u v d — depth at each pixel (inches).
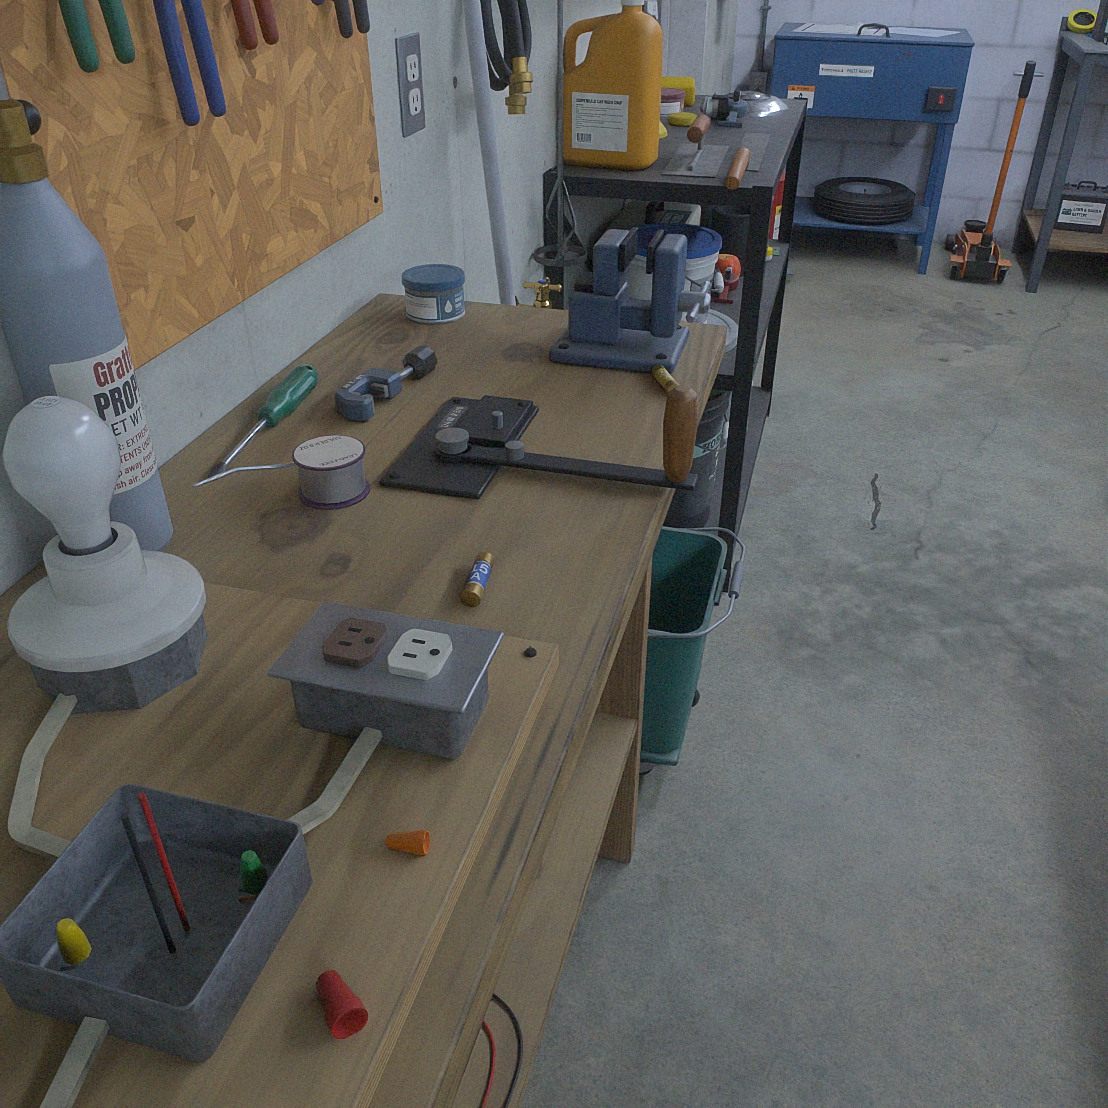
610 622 27.16
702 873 63.41
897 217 161.32
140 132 30.18
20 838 19.70
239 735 22.56
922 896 61.80
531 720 23.52
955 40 144.34
